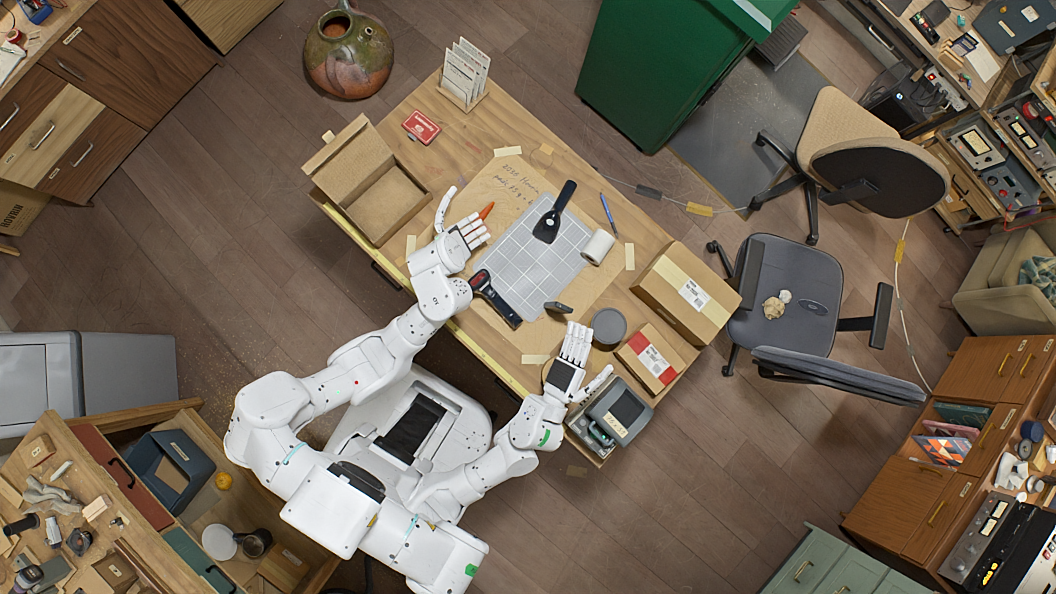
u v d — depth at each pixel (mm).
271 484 780
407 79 2253
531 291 1319
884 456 2204
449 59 1245
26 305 2047
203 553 1329
